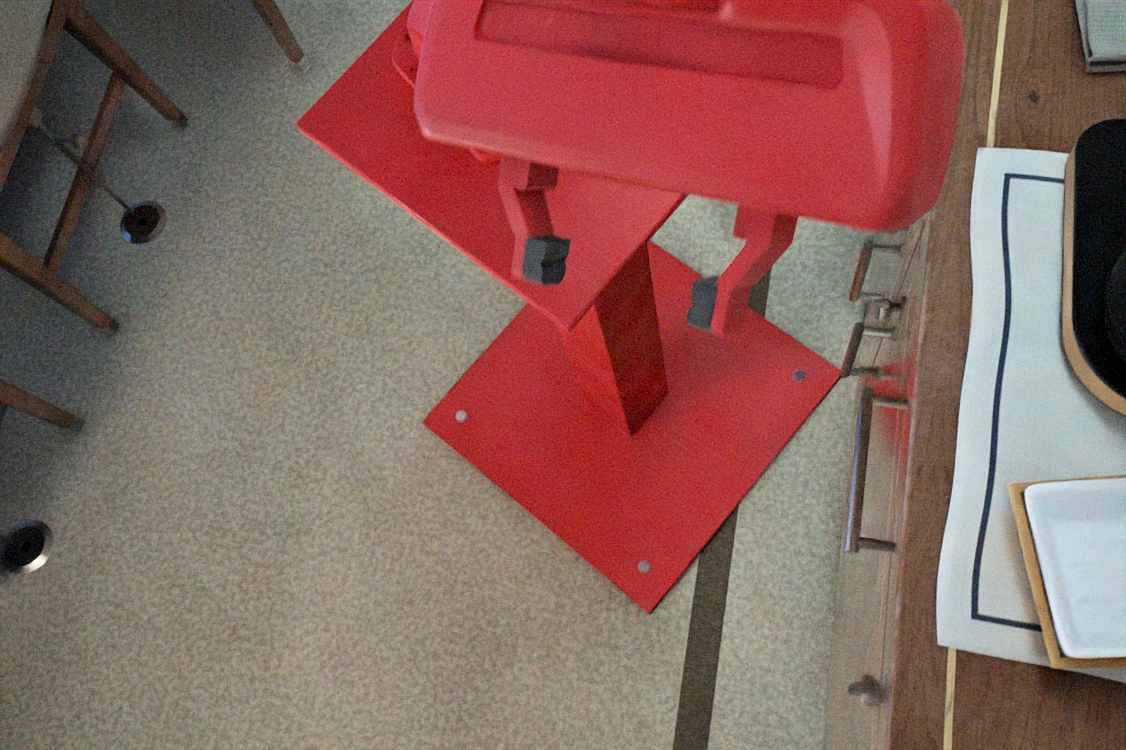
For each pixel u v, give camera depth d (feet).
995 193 2.919
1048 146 2.944
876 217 1.101
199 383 6.390
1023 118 2.983
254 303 6.518
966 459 2.692
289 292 6.507
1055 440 2.677
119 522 6.165
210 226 6.754
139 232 6.797
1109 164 2.764
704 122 1.189
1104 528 2.518
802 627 5.388
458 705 5.521
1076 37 3.040
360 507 5.967
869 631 3.521
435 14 1.373
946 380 2.770
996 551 2.609
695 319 1.261
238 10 7.299
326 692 5.651
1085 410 2.691
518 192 1.380
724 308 1.238
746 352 5.878
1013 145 2.961
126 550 6.100
